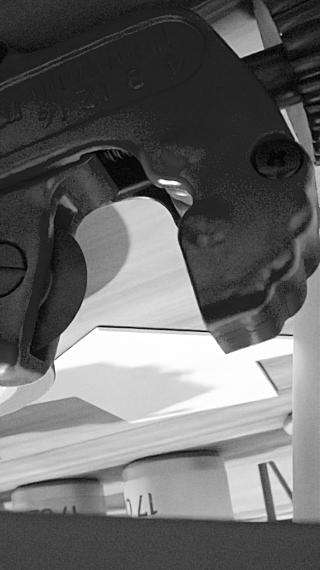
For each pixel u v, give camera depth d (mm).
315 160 88
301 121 95
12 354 81
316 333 145
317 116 80
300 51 78
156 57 86
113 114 84
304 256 80
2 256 85
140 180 96
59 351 227
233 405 346
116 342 221
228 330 78
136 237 158
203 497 438
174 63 85
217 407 331
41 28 95
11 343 81
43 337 86
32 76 91
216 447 455
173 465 443
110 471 495
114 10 94
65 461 431
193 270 75
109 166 98
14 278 84
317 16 77
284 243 74
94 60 89
